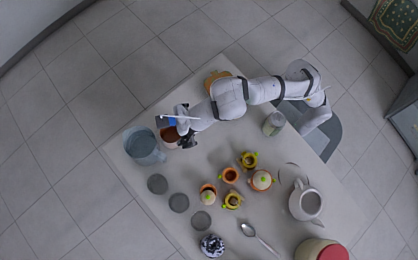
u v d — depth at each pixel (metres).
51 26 1.967
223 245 0.935
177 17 2.052
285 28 2.038
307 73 0.821
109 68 1.937
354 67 1.962
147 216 1.681
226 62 1.145
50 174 1.740
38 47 2.000
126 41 1.996
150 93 1.886
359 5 1.958
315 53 1.984
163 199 1.004
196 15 2.057
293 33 2.027
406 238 1.610
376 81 1.936
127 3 2.096
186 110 0.846
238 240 0.966
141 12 2.068
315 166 1.035
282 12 2.081
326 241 0.833
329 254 0.761
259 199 1.004
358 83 1.926
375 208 1.680
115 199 1.705
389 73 1.961
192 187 1.016
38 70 1.943
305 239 0.963
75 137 1.806
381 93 1.909
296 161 1.040
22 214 1.663
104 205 1.695
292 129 1.073
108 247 1.626
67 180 1.731
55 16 1.916
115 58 1.958
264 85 0.750
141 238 1.645
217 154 1.047
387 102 1.890
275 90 0.769
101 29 2.029
